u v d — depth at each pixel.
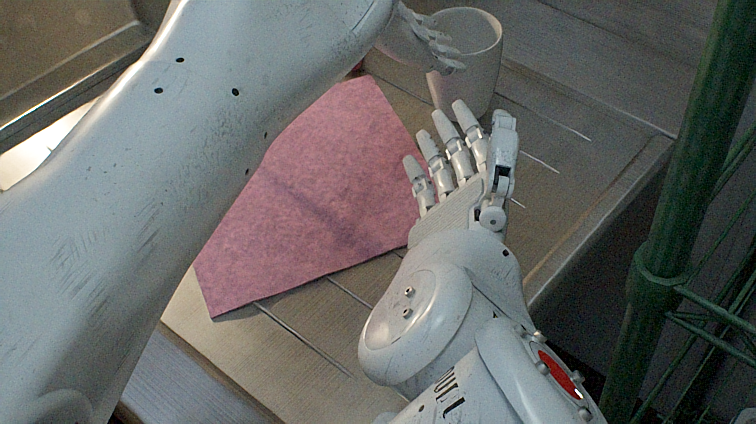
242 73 0.392
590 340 1.430
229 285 0.713
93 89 0.899
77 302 0.302
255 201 0.782
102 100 0.371
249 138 0.389
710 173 0.392
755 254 1.001
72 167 0.337
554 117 0.863
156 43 0.396
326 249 0.742
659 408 1.418
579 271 0.739
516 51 0.917
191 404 0.626
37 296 0.297
